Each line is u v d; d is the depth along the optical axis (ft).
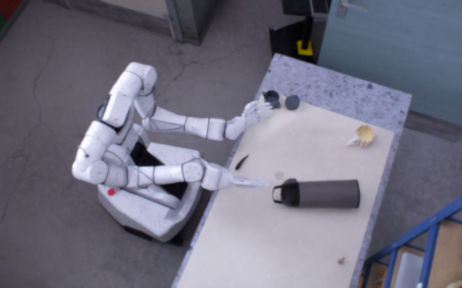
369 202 6.757
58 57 11.170
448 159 9.557
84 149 5.498
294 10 8.315
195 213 9.355
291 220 6.705
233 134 6.783
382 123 7.286
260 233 6.649
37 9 11.843
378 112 7.371
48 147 10.159
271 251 6.533
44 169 9.941
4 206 9.632
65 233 9.320
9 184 9.836
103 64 11.015
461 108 8.526
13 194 9.735
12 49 11.345
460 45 7.111
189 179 5.990
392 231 8.996
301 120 7.377
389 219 9.097
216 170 5.910
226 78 10.669
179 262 8.959
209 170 5.917
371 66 8.412
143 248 9.110
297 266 6.428
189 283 6.407
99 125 5.604
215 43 11.101
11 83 10.924
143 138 6.922
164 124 6.706
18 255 9.181
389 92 7.512
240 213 6.789
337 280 6.321
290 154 7.141
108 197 8.298
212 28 11.295
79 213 9.483
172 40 11.206
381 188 6.841
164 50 11.093
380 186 6.855
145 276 8.880
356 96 7.513
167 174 6.118
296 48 10.384
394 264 5.597
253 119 7.096
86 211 9.493
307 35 9.965
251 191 6.922
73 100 10.635
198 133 6.717
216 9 11.402
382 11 7.087
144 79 6.045
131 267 8.966
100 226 9.344
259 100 7.571
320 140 7.214
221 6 11.568
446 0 6.442
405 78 8.353
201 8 10.329
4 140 10.290
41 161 10.024
